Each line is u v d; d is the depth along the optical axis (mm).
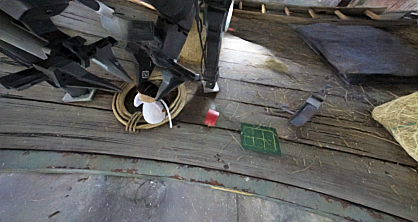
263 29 1380
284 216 1205
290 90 855
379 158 640
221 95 766
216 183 496
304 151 613
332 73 1008
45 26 231
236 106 727
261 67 982
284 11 1727
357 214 506
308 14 1716
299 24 1507
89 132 566
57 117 595
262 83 869
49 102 644
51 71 220
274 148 599
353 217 500
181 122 632
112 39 312
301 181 538
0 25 221
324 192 528
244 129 641
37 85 678
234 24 1387
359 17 1694
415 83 979
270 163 562
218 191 1242
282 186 517
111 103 656
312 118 732
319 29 1277
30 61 484
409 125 672
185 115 657
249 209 1196
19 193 1174
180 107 657
